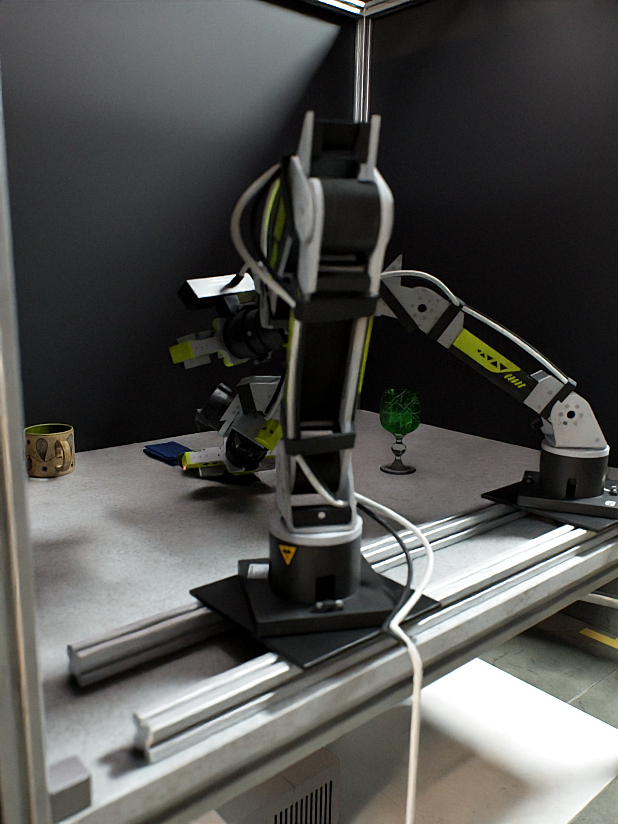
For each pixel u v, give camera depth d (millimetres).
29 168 1244
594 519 964
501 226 1474
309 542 664
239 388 1023
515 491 1080
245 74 1497
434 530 930
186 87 1413
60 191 1286
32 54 1215
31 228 1264
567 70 1325
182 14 1381
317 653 618
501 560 842
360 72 1675
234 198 1532
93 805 489
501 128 1445
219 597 719
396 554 892
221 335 896
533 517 1073
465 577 797
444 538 950
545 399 999
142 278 1423
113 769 524
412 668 725
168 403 1513
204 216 1491
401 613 652
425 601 718
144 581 834
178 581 836
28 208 1255
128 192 1372
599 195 1309
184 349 850
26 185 1246
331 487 701
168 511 1072
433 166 1586
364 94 1685
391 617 646
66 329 1338
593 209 1321
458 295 1579
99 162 1324
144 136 1373
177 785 532
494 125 1456
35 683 441
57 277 1310
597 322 1343
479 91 1473
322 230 539
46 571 857
